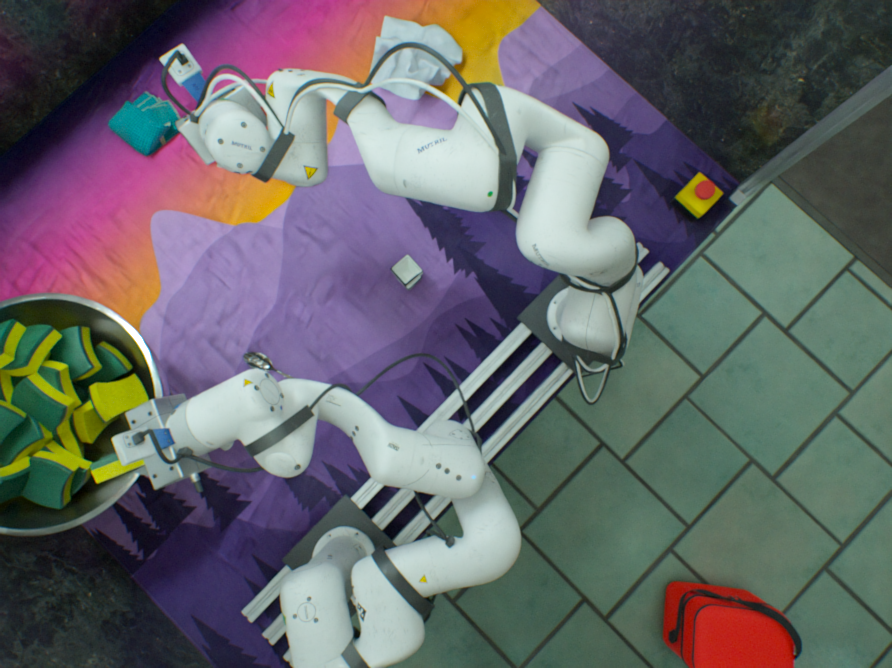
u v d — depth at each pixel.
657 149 1.329
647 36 1.193
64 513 1.037
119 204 1.309
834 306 2.169
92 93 1.340
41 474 1.016
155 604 1.207
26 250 1.296
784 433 2.113
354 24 1.363
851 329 2.159
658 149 1.329
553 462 2.098
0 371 1.018
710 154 1.321
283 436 0.751
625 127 1.335
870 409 2.125
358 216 1.308
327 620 0.877
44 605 0.989
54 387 1.018
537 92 1.344
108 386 1.081
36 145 1.325
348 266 1.294
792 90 1.036
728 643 1.770
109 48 1.329
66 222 1.304
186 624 1.203
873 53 0.886
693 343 2.151
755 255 2.192
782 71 1.022
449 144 0.657
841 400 2.128
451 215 1.309
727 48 1.070
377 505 1.233
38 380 1.007
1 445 1.020
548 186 0.692
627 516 2.076
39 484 1.022
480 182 0.648
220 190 1.314
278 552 1.221
